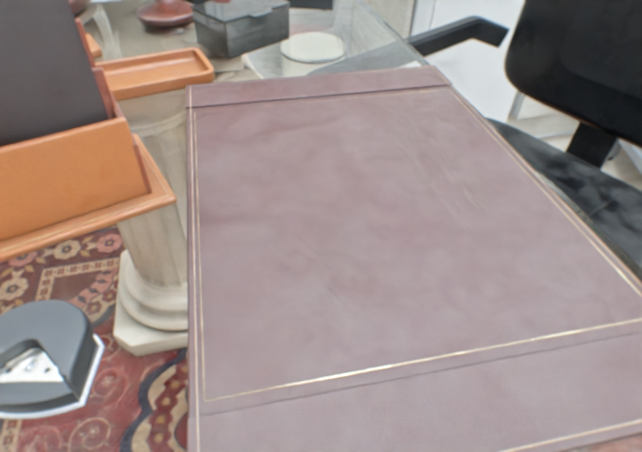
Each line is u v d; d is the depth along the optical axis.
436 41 0.871
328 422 0.259
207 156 0.459
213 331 0.306
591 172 0.823
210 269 0.347
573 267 0.352
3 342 0.273
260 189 0.420
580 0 0.807
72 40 0.316
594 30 0.804
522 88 0.958
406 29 1.388
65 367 0.261
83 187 0.372
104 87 0.376
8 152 0.325
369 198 0.412
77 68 0.328
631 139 0.825
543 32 0.880
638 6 0.742
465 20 0.902
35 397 0.259
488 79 1.595
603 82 0.819
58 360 0.265
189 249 0.362
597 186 0.787
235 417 0.260
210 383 0.278
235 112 0.526
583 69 0.839
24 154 0.332
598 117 0.854
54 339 0.274
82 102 0.344
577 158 0.865
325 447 0.249
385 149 0.471
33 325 0.281
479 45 1.495
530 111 1.731
